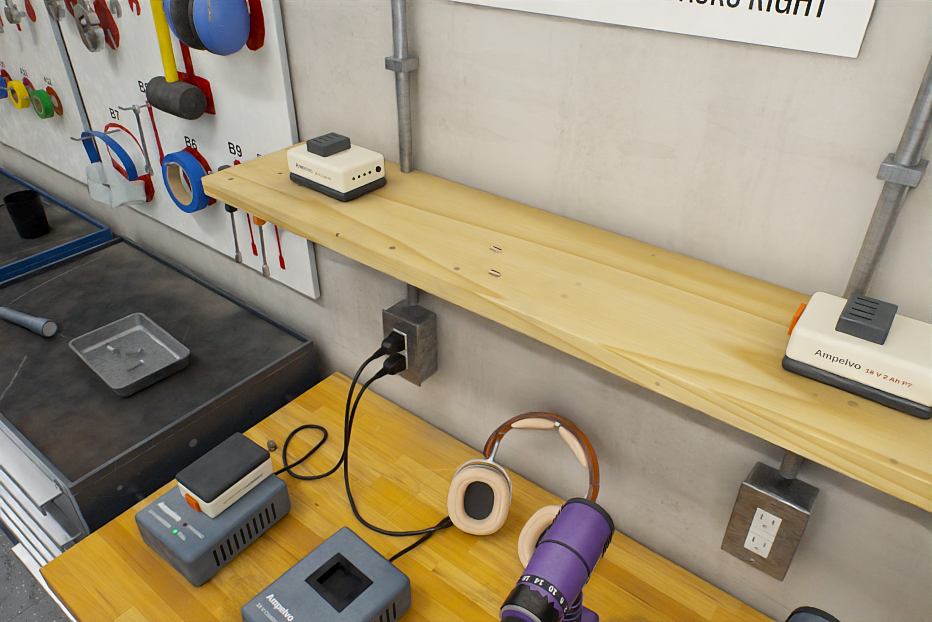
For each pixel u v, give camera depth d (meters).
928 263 0.593
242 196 0.865
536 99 0.770
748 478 0.770
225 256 1.402
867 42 0.551
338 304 1.214
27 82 1.604
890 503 0.715
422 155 0.921
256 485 0.985
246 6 0.961
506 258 0.727
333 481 1.077
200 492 0.918
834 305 0.570
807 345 0.544
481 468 0.972
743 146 0.649
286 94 1.021
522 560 0.930
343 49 0.927
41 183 1.895
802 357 0.551
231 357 1.246
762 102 0.621
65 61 1.443
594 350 0.606
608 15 0.668
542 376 0.964
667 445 0.874
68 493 0.997
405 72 0.851
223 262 1.420
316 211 0.823
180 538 0.908
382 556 0.887
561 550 0.688
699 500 0.880
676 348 0.594
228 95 1.113
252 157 1.148
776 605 0.876
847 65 0.567
